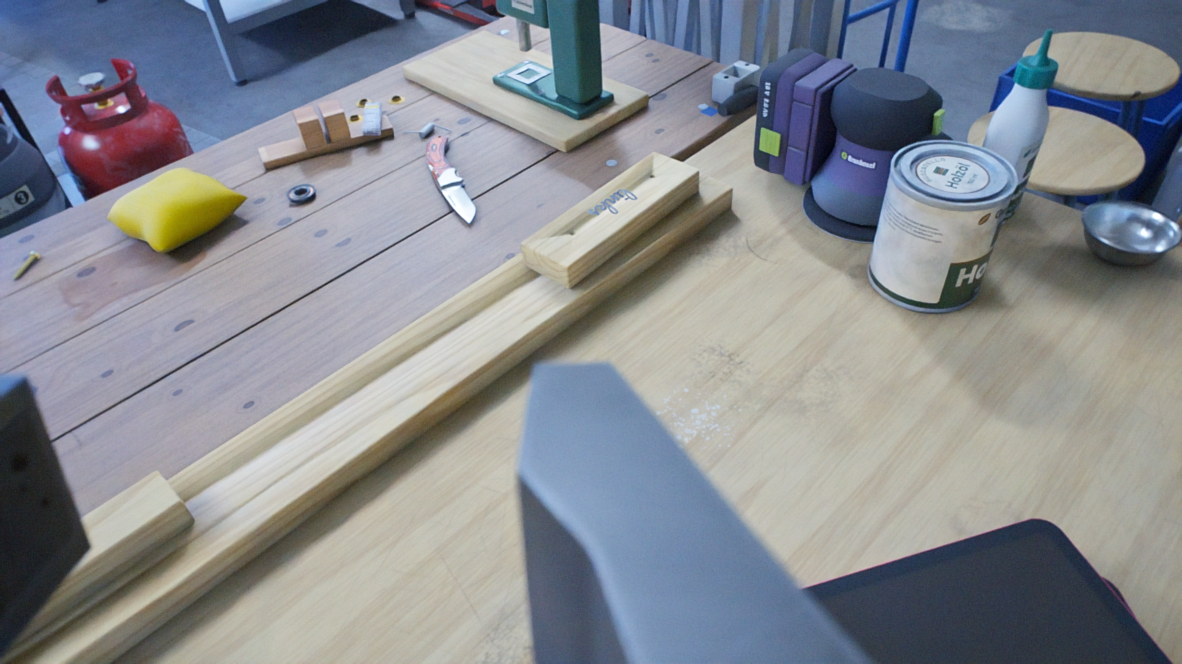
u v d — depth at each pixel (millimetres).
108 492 676
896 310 740
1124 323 711
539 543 74
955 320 726
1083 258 778
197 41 3290
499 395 691
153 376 774
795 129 821
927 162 707
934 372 682
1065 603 482
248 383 760
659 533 65
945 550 512
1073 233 806
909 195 676
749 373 693
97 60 3208
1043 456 614
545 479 72
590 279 754
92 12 3590
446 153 1043
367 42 3189
